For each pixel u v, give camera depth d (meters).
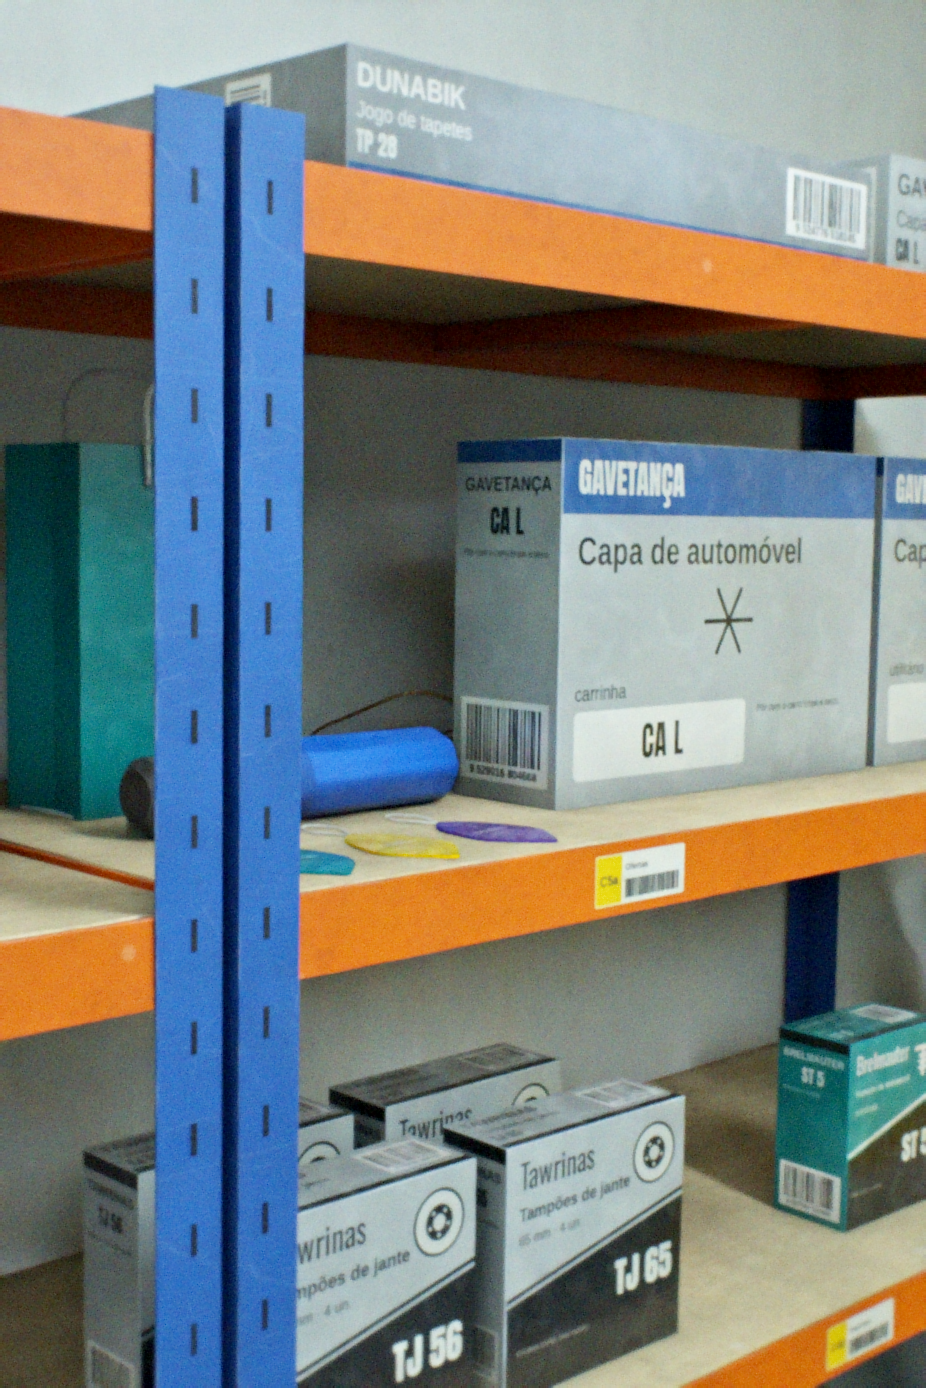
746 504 1.316
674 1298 1.261
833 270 1.204
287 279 0.899
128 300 1.355
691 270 1.108
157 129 0.842
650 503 1.247
